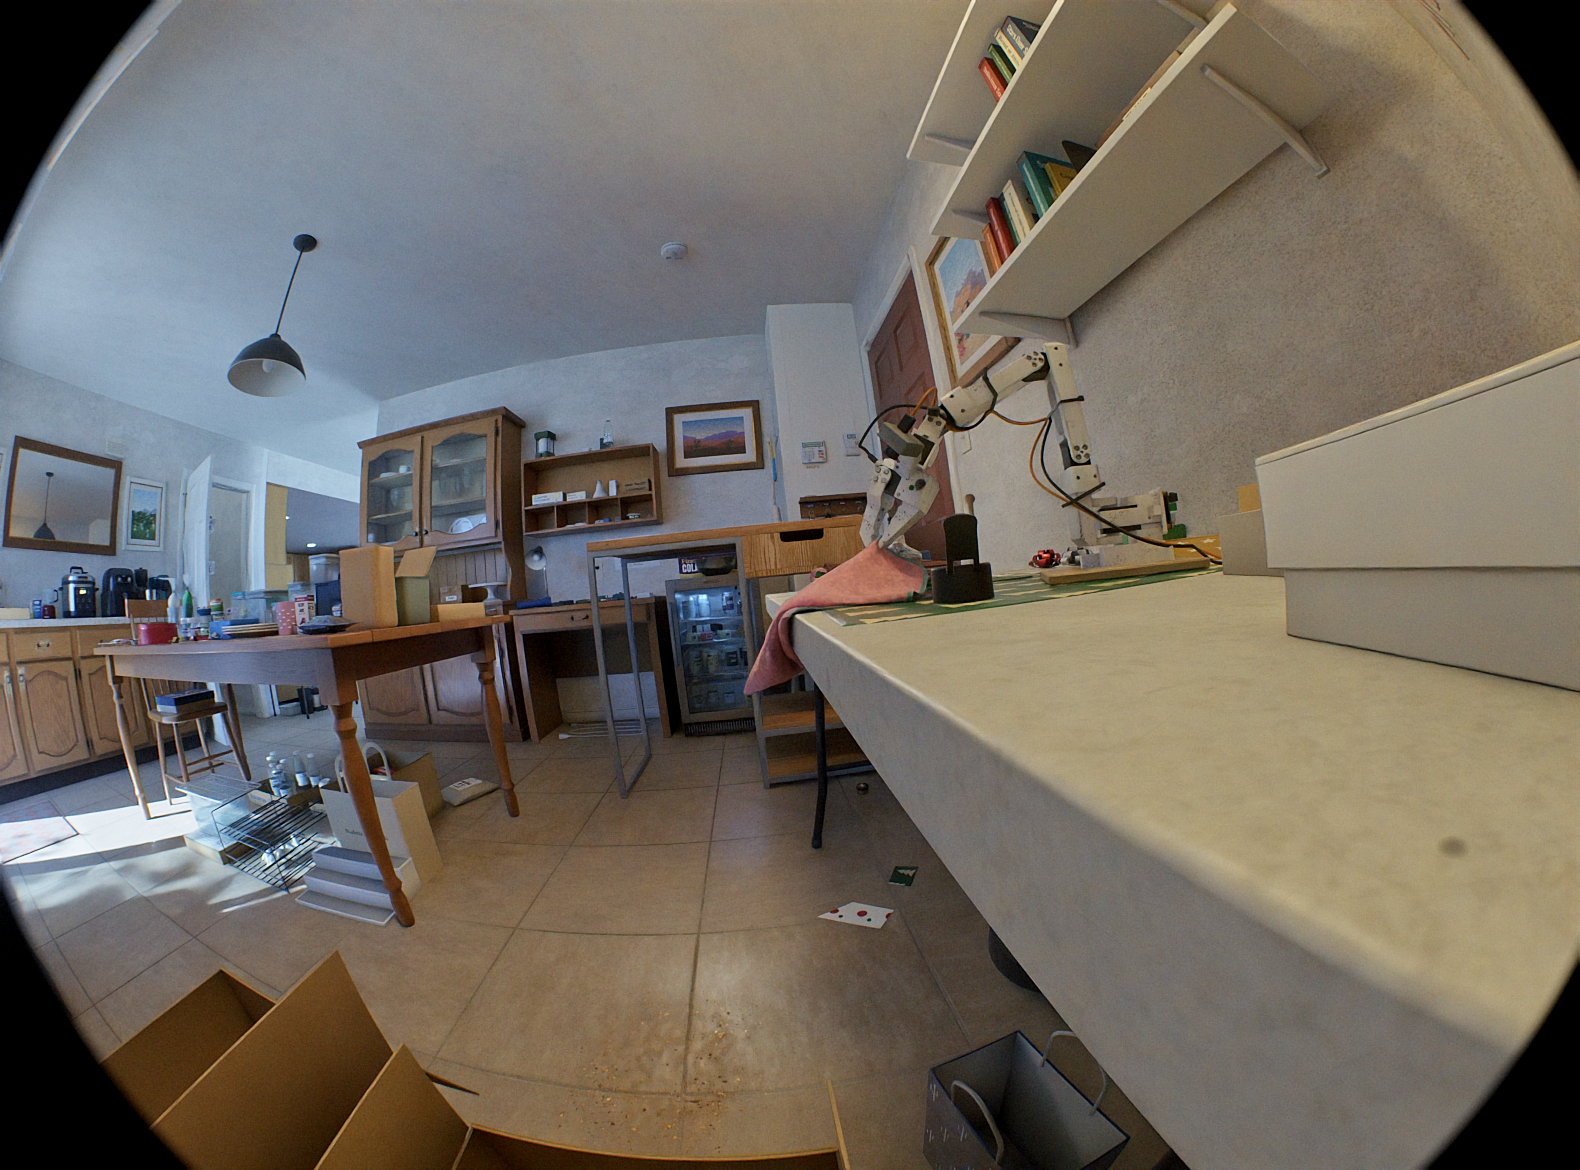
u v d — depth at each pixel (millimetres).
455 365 2645
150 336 778
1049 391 518
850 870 1140
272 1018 104
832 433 2749
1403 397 271
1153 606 206
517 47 743
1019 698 102
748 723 2508
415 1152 103
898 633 244
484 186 1305
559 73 908
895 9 825
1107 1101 316
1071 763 64
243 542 2462
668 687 2623
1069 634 172
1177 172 424
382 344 2097
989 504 1498
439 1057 397
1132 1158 199
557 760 2138
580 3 660
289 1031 112
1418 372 238
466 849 1193
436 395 2829
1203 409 639
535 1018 570
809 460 2698
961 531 379
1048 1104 269
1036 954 61
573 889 1055
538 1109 359
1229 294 516
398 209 1213
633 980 726
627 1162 200
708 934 897
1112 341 830
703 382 3056
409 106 773
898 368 2170
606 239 1876
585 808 1595
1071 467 480
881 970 744
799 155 1529
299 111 505
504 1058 449
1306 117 215
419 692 2343
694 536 1753
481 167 1201
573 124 1153
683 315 2725
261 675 724
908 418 468
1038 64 475
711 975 757
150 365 929
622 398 2992
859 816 1452
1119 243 630
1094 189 506
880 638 233
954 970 708
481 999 583
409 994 525
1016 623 224
